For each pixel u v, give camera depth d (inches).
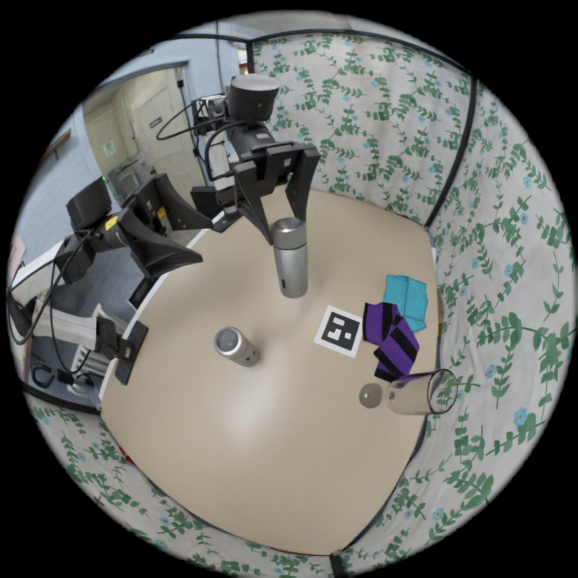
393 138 14.99
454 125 7.42
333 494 7.50
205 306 16.65
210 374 13.25
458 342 10.72
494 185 5.92
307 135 19.89
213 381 12.95
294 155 6.17
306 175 7.13
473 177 9.63
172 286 18.12
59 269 3.36
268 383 12.97
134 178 66.85
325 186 26.81
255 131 6.03
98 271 26.06
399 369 12.77
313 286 17.51
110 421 8.84
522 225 3.66
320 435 10.66
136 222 4.97
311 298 16.83
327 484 8.16
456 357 10.48
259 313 16.16
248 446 10.18
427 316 15.29
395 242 20.94
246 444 10.27
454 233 14.96
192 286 17.99
